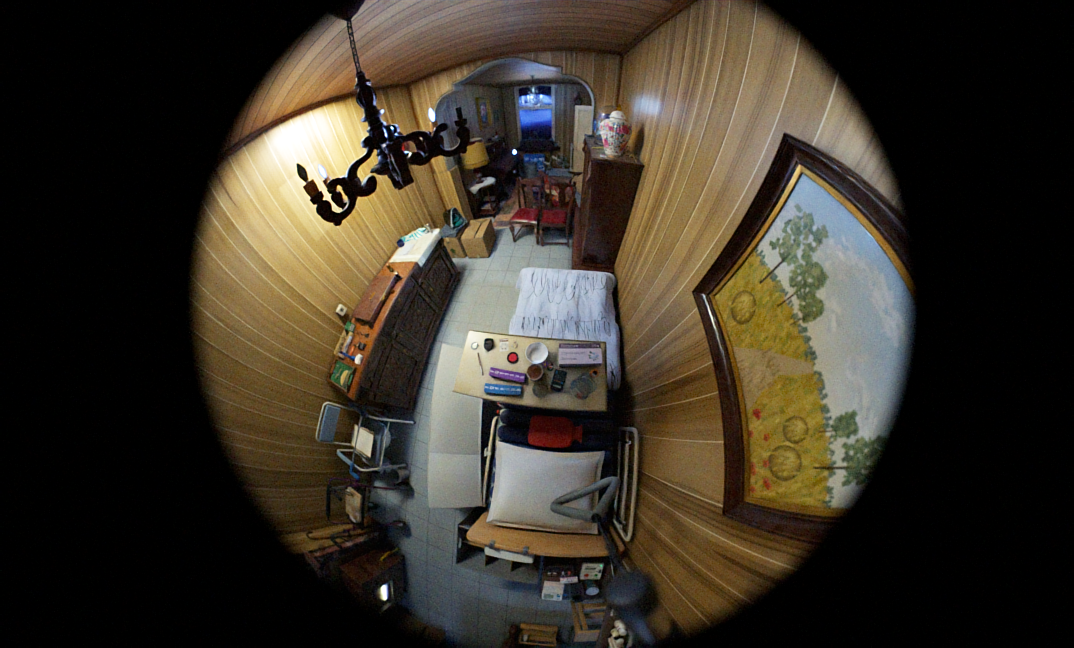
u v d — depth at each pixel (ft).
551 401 2.880
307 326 2.574
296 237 2.040
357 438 2.791
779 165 0.549
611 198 4.191
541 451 3.056
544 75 7.382
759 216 0.882
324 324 3.145
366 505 2.169
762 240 0.922
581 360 3.075
